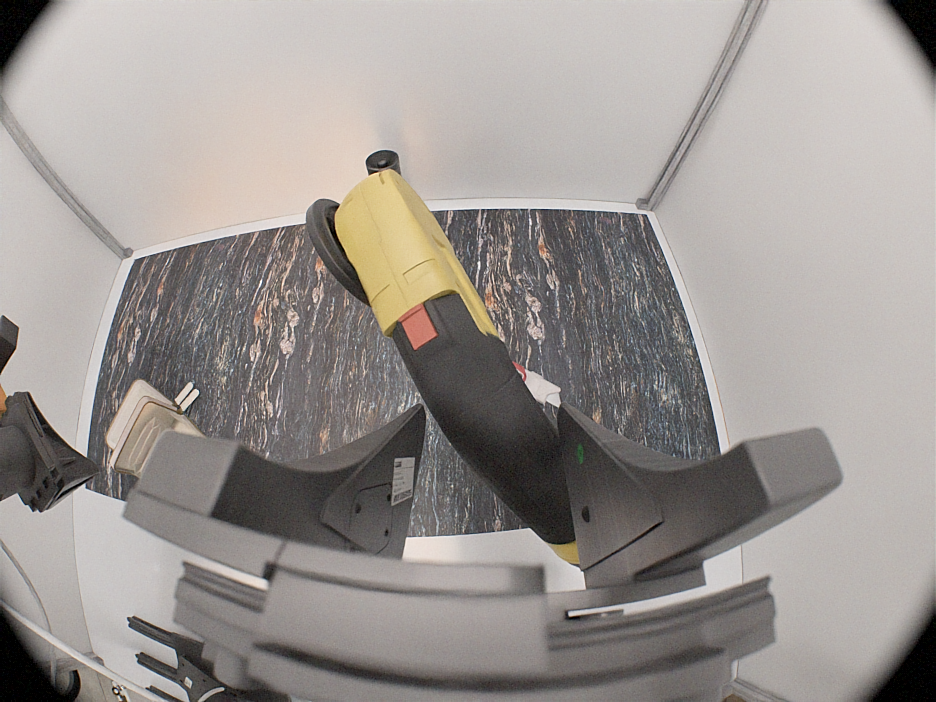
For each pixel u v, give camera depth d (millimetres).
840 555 185
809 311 278
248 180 471
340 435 420
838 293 232
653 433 432
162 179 409
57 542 246
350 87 363
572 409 132
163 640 250
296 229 550
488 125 446
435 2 269
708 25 257
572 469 123
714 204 426
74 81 170
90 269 431
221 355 454
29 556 165
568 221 572
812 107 200
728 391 434
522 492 134
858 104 137
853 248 202
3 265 198
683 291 528
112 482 353
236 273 512
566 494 140
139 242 522
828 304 248
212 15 210
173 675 224
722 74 308
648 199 583
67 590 218
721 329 448
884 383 172
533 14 287
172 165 392
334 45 302
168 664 242
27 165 204
